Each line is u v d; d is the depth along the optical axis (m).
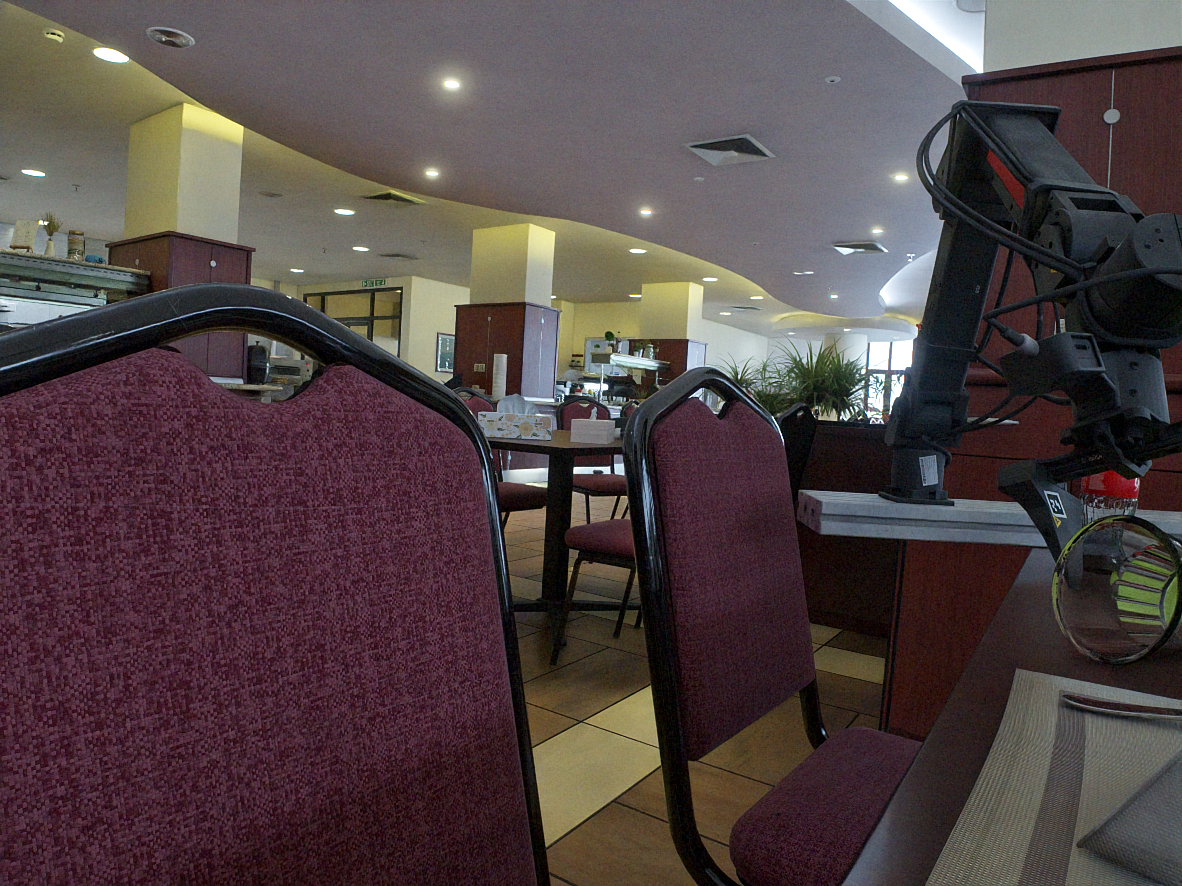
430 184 5.965
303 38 3.515
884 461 3.027
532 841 0.551
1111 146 1.964
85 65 4.306
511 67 3.757
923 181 0.607
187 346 5.010
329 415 0.438
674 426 0.847
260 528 0.386
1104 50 2.016
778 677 0.951
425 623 0.473
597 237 8.457
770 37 3.285
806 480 3.212
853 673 2.614
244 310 0.416
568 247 9.092
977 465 1.807
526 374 8.001
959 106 0.695
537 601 3.124
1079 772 0.279
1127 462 0.467
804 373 3.107
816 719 1.070
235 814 0.350
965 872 0.212
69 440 0.316
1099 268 0.489
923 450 0.891
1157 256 0.439
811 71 3.590
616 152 4.972
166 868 0.319
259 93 4.213
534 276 8.079
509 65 3.735
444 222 8.118
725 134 4.518
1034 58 2.119
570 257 9.710
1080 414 0.484
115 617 0.320
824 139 4.481
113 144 5.809
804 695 1.076
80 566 0.311
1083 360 0.442
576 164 5.274
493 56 3.641
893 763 0.888
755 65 3.572
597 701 2.250
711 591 0.848
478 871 0.478
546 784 1.731
